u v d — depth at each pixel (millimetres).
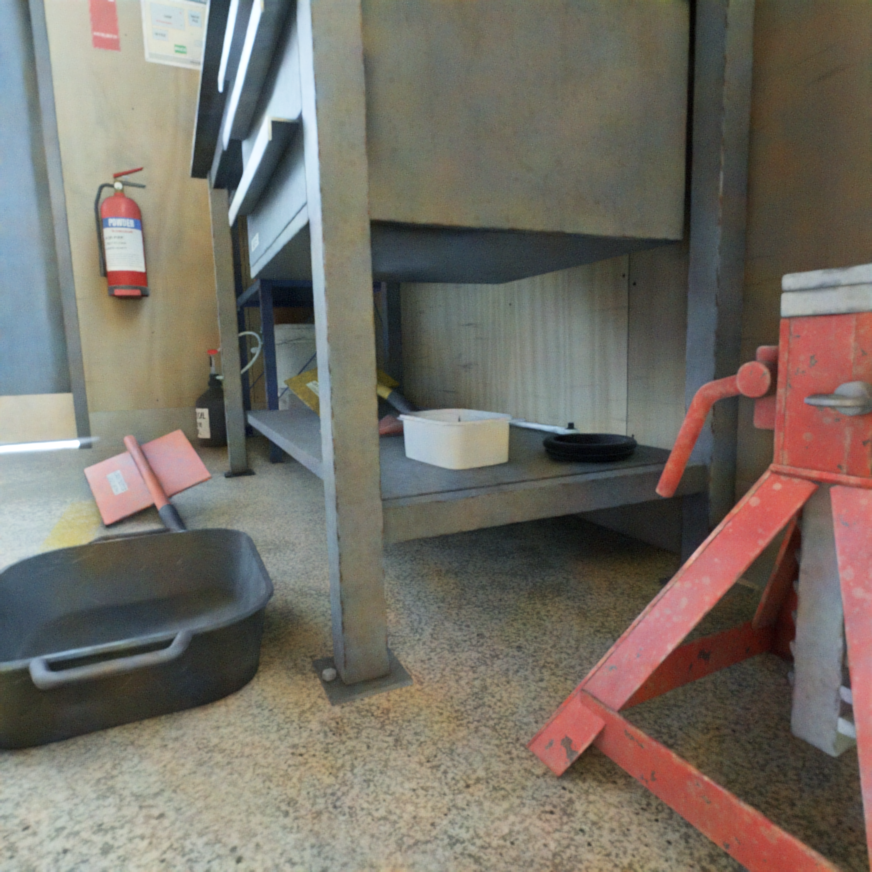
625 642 484
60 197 2336
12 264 2438
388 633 749
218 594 881
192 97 2494
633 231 773
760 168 809
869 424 379
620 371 1094
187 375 2606
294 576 954
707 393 478
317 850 422
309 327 2414
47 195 2460
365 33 607
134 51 2393
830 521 416
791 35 756
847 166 708
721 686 610
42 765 521
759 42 796
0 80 2356
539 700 595
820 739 436
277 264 906
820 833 424
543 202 714
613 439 930
